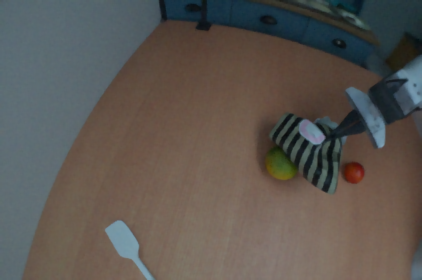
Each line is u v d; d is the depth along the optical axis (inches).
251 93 19.77
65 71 13.04
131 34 21.39
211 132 17.17
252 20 32.09
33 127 10.85
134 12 20.15
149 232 12.57
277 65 22.57
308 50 25.23
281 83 20.82
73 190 13.74
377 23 31.55
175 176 14.98
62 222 12.14
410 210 12.36
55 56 11.39
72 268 10.24
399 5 24.18
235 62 22.43
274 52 24.10
